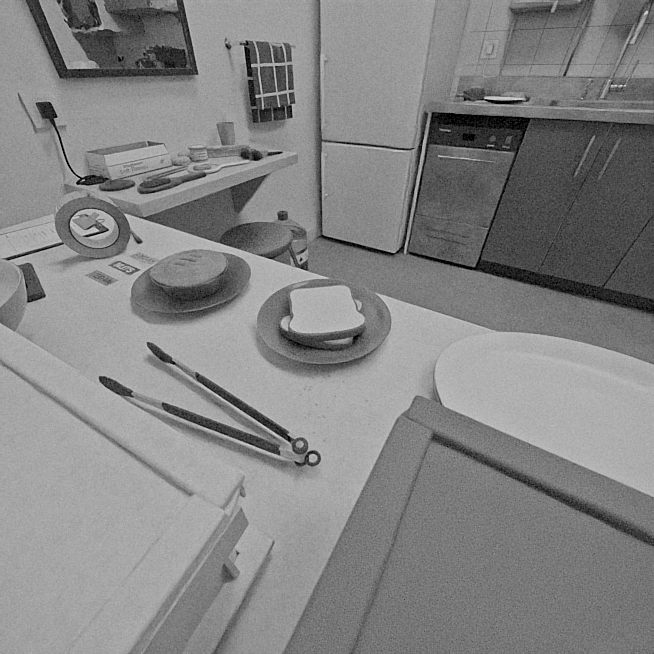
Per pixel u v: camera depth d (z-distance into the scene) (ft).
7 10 2.553
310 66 5.780
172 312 1.507
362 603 0.391
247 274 1.799
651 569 0.432
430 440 0.571
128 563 0.466
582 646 0.375
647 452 0.981
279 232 4.613
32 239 2.278
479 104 4.973
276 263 2.018
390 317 1.473
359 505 0.479
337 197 6.977
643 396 1.131
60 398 0.677
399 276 6.509
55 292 1.765
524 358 1.268
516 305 5.706
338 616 0.382
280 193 6.249
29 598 0.435
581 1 5.050
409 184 6.245
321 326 1.363
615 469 0.940
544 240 5.601
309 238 7.694
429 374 1.286
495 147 5.269
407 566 0.436
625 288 5.369
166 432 0.611
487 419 1.057
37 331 1.504
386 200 6.424
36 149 2.978
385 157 5.961
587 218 5.111
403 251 7.390
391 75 5.184
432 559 0.442
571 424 1.059
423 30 4.663
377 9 4.806
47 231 2.389
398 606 0.403
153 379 1.270
